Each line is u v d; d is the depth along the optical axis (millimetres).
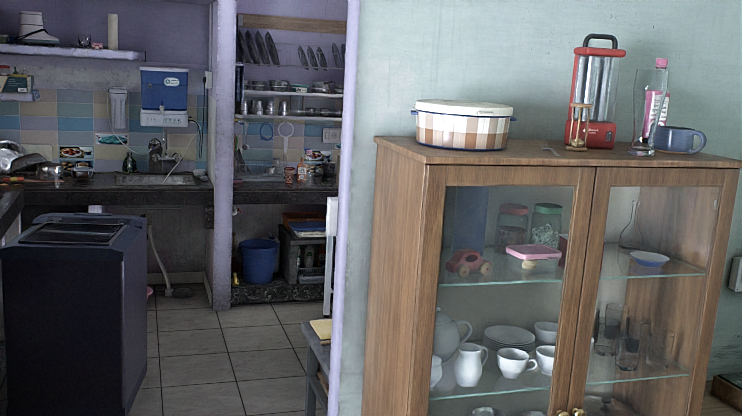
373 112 1987
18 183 4726
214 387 3938
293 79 5556
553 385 1901
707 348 2033
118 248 3350
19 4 4888
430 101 1844
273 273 5605
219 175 4895
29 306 3326
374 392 2042
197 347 4444
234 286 5216
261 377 4092
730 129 2371
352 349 2119
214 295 5060
